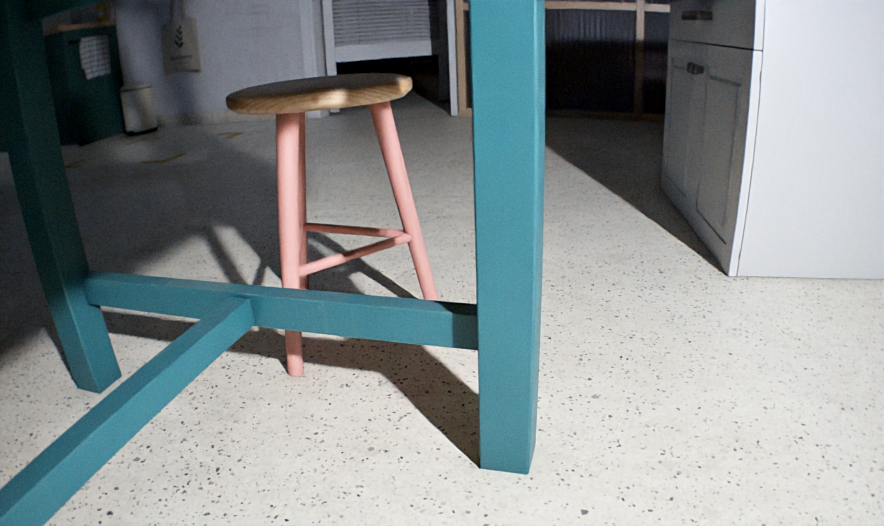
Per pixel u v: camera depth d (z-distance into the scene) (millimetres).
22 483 423
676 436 785
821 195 1161
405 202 1025
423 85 5567
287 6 3510
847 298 1146
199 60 3731
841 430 757
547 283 1268
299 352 952
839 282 1223
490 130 560
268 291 772
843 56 1027
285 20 3554
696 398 863
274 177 2273
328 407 881
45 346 1058
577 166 2252
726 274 1283
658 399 868
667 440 779
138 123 3841
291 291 769
